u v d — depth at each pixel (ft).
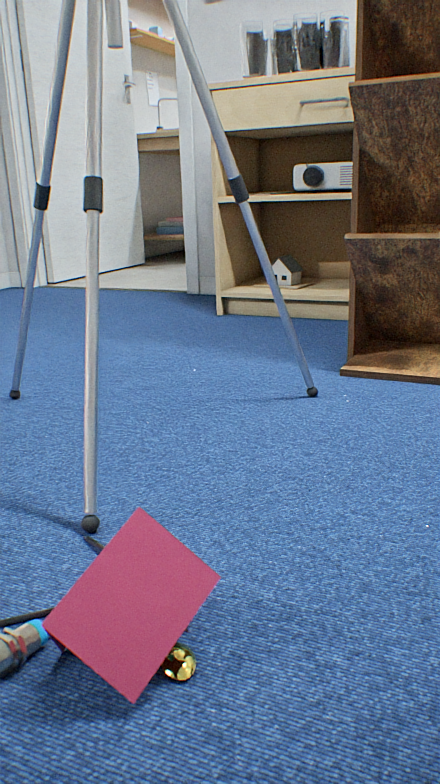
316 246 8.294
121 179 12.125
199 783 1.657
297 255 8.434
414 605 2.319
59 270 10.844
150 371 5.432
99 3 3.046
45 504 3.178
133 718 1.869
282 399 4.598
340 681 1.979
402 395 4.585
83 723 1.858
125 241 12.445
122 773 1.694
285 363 5.519
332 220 8.113
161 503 3.144
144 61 13.733
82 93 10.898
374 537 2.772
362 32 4.706
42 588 2.502
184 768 1.702
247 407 4.460
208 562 2.634
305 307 7.302
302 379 5.050
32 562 2.681
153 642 1.944
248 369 5.381
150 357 5.884
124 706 1.914
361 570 2.541
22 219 10.181
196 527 2.909
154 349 6.173
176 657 2.041
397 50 4.950
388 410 4.297
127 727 1.839
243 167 7.852
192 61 3.628
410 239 4.613
